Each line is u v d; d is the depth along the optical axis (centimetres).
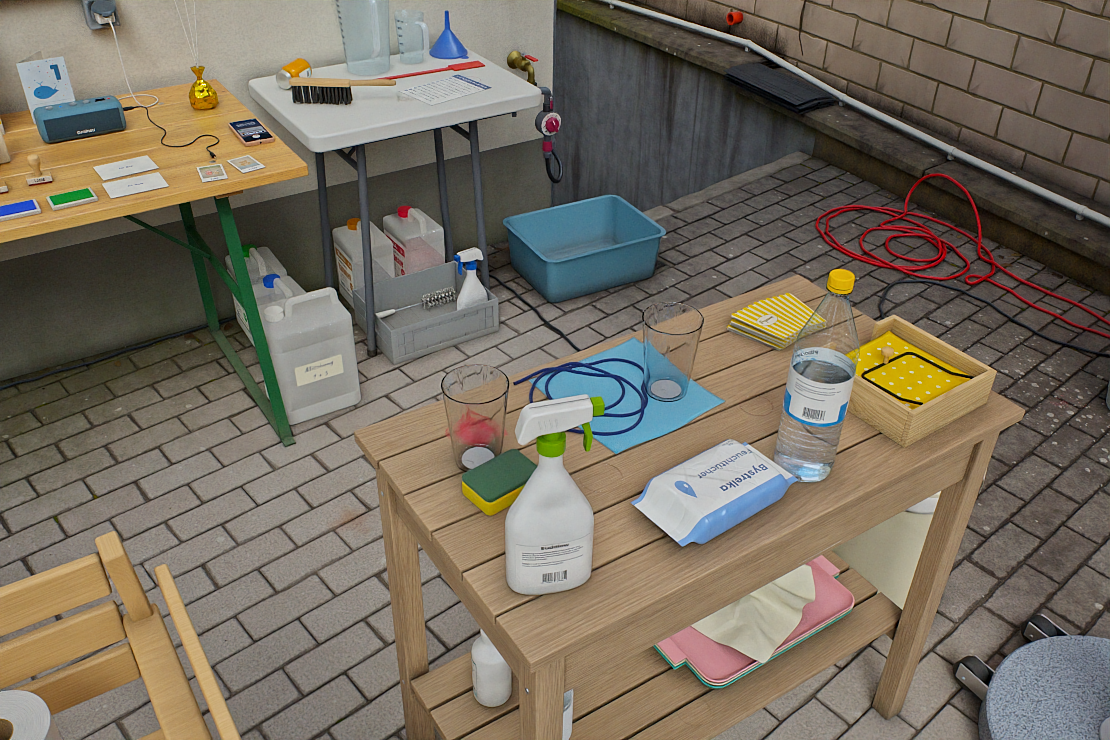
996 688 192.4
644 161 532.4
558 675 119.0
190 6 260.1
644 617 125.5
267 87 270.3
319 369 262.3
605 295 327.0
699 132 486.6
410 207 319.0
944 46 391.1
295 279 318.0
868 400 146.9
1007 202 353.1
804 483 137.2
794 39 455.8
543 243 345.5
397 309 316.2
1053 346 306.2
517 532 113.6
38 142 231.2
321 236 315.5
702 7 501.3
